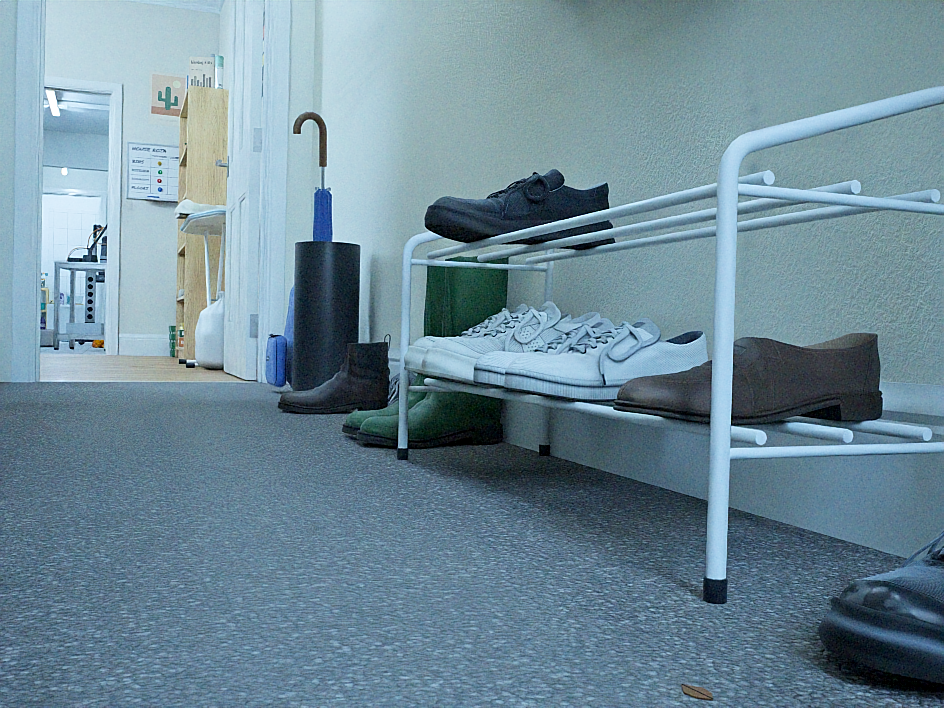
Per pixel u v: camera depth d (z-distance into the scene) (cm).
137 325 724.0
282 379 307.3
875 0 97.0
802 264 107.0
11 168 338.4
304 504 111.2
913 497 89.4
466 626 65.8
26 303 340.2
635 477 137.3
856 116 76.4
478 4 204.9
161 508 106.4
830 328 102.7
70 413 221.4
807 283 106.2
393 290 264.5
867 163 97.8
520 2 183.4
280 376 306.9
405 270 152.3
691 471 124.0
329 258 275.5
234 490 119.8
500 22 192.9
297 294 279.5
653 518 107.6
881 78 96.1
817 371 84.8
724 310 72.4
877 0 96.7
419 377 188.7
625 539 95.9
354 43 312.7
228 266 449.6
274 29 370.1
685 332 128.9
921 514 88.4
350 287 279.5
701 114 126.0
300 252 278.2
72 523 97.0
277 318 373.5
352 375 240.9
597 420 148.3
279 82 370.8
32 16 338.0
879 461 93.5
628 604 72.2
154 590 72.8
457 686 54.4
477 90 204.8
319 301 275.6
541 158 173.4
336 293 276.5
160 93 724.5
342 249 277.0
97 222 1458.2
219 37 739.0
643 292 139.3
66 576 76.2
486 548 90.3
